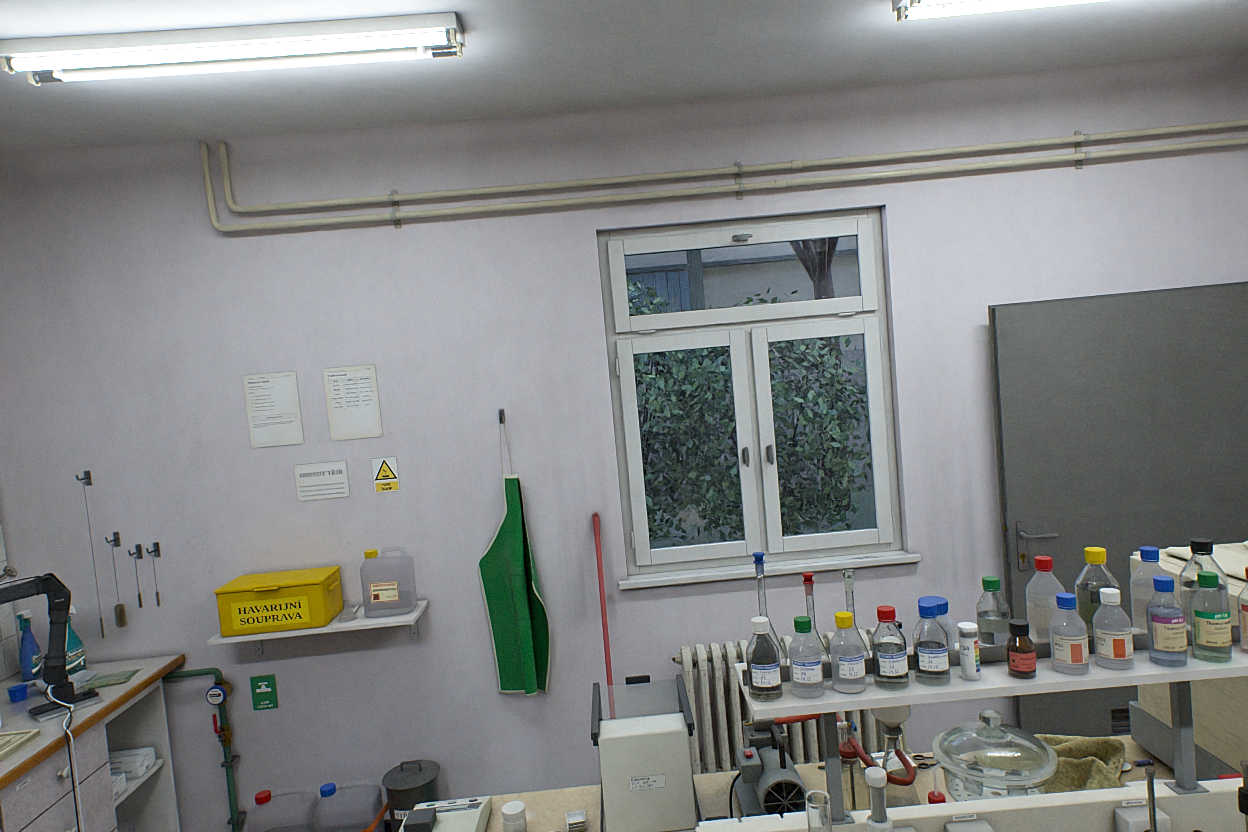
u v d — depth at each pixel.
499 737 3.414
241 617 3.100
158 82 2.560
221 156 3.163
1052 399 3.264
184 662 3.352
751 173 3.292
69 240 3.228
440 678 3.390
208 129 3.037
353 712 3.388
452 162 3.252
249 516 3.321
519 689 3.328
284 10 2.144
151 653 3.345
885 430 3.425
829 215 3.377
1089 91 3.311
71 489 3.292
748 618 3.414
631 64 2.731
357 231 3.259
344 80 2.658
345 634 3.365
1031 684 1.450
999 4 2.379
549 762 3.428
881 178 3.309
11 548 3.300
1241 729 1.703
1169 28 2.902
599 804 2.004
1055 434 3.274
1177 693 1.563
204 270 3.251
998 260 3.346
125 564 3.318
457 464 3.333
